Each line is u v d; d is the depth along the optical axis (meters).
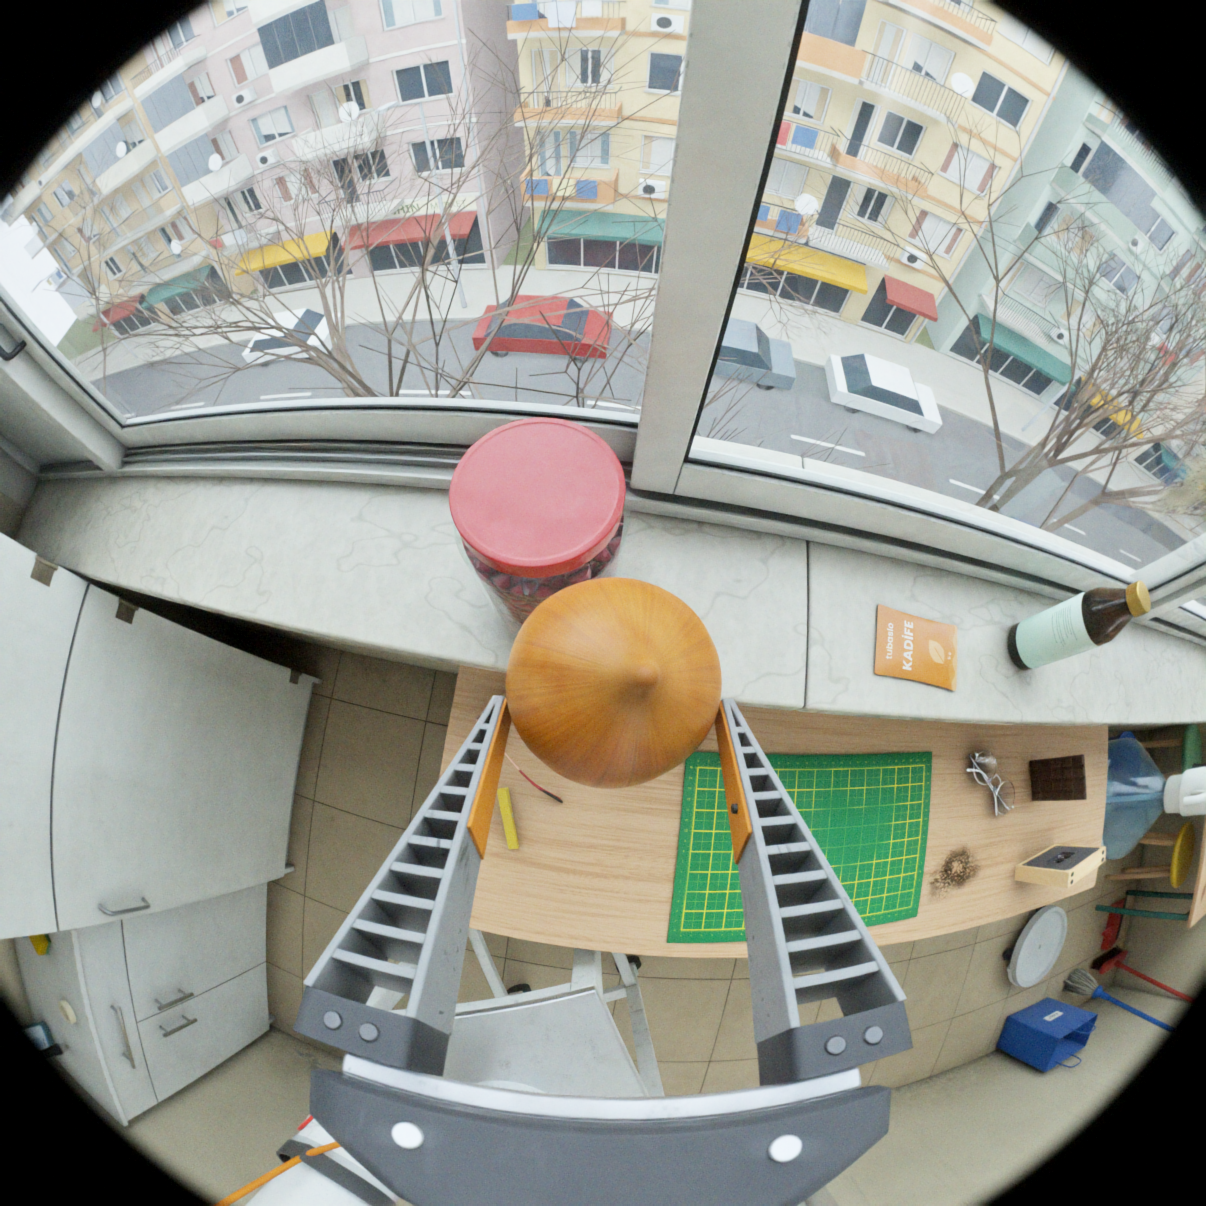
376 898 0.090
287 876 1.143
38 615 0.364
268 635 1.387
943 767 0.533
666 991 1.078
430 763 1.284
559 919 0.480
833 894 0.090
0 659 0.284
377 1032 0.060
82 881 0.378
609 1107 0.056
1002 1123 0.417
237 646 1.371
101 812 0.468
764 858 0.100
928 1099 0.726
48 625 0.386
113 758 0.521
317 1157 0.145
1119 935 0.923
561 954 1.117
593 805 0.525
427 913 0.091
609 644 0.128
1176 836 0.770
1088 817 0.486
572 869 0.500
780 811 0.118
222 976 0.755
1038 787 0.497
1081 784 0.406
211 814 0.793
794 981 0.071
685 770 0.536
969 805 0.513
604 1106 0.056
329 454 0.468
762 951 0.087
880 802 0.519
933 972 1.039
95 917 0.379
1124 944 0.889
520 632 0.151
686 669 0.131
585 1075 0.380
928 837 0.502
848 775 0.531
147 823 0.586
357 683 1.349
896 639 0.430
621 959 0.948
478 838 0.118
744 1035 1.016
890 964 1.068
